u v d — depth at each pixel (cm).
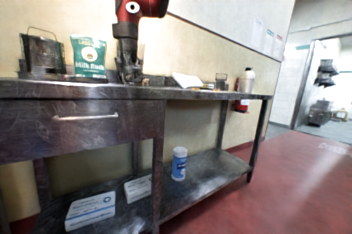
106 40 71.9
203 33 107.8
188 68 106.6
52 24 59.4
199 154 130.6
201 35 107.1
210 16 108.2
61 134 34.3
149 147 101.3
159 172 57.5
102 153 82.9
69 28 62.7
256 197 104.6
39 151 32.5
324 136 280.9
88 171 80.5
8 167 60.9
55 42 51.8
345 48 511.3
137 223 62.1
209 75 121.6
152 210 60.8
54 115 32.7
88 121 37.1
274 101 338.6
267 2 149.3
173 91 50.6
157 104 48.2
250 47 148.8
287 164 157.4
